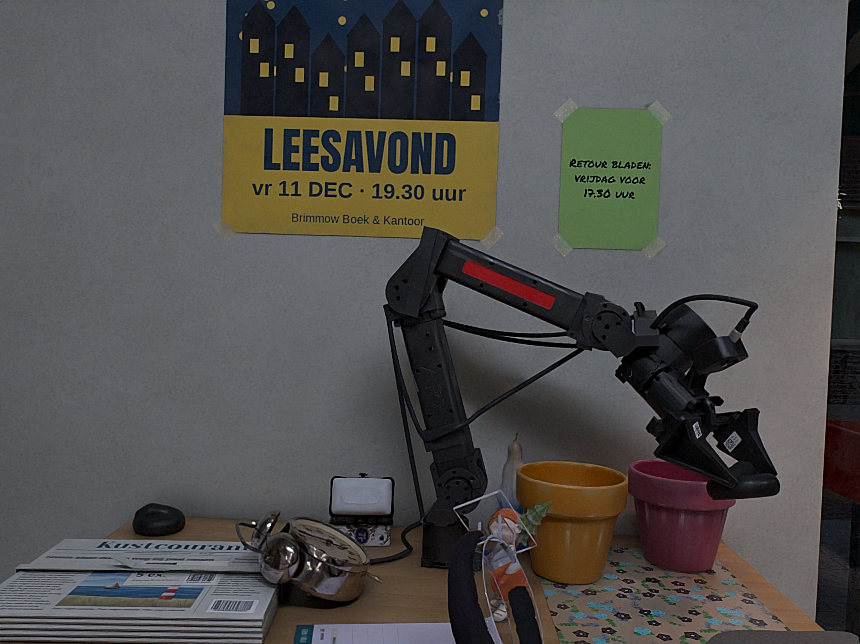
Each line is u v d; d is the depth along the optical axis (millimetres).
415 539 1018
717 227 1055
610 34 1050
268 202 1073
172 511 1018
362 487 963
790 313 1056
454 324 967
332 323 1078
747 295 1057
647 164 1054
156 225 1081
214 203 1077
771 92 1046
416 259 887
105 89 1076
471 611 547
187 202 1078
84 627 684
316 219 1072
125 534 999
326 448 1085
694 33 1046
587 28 1051
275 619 750
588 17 1050
